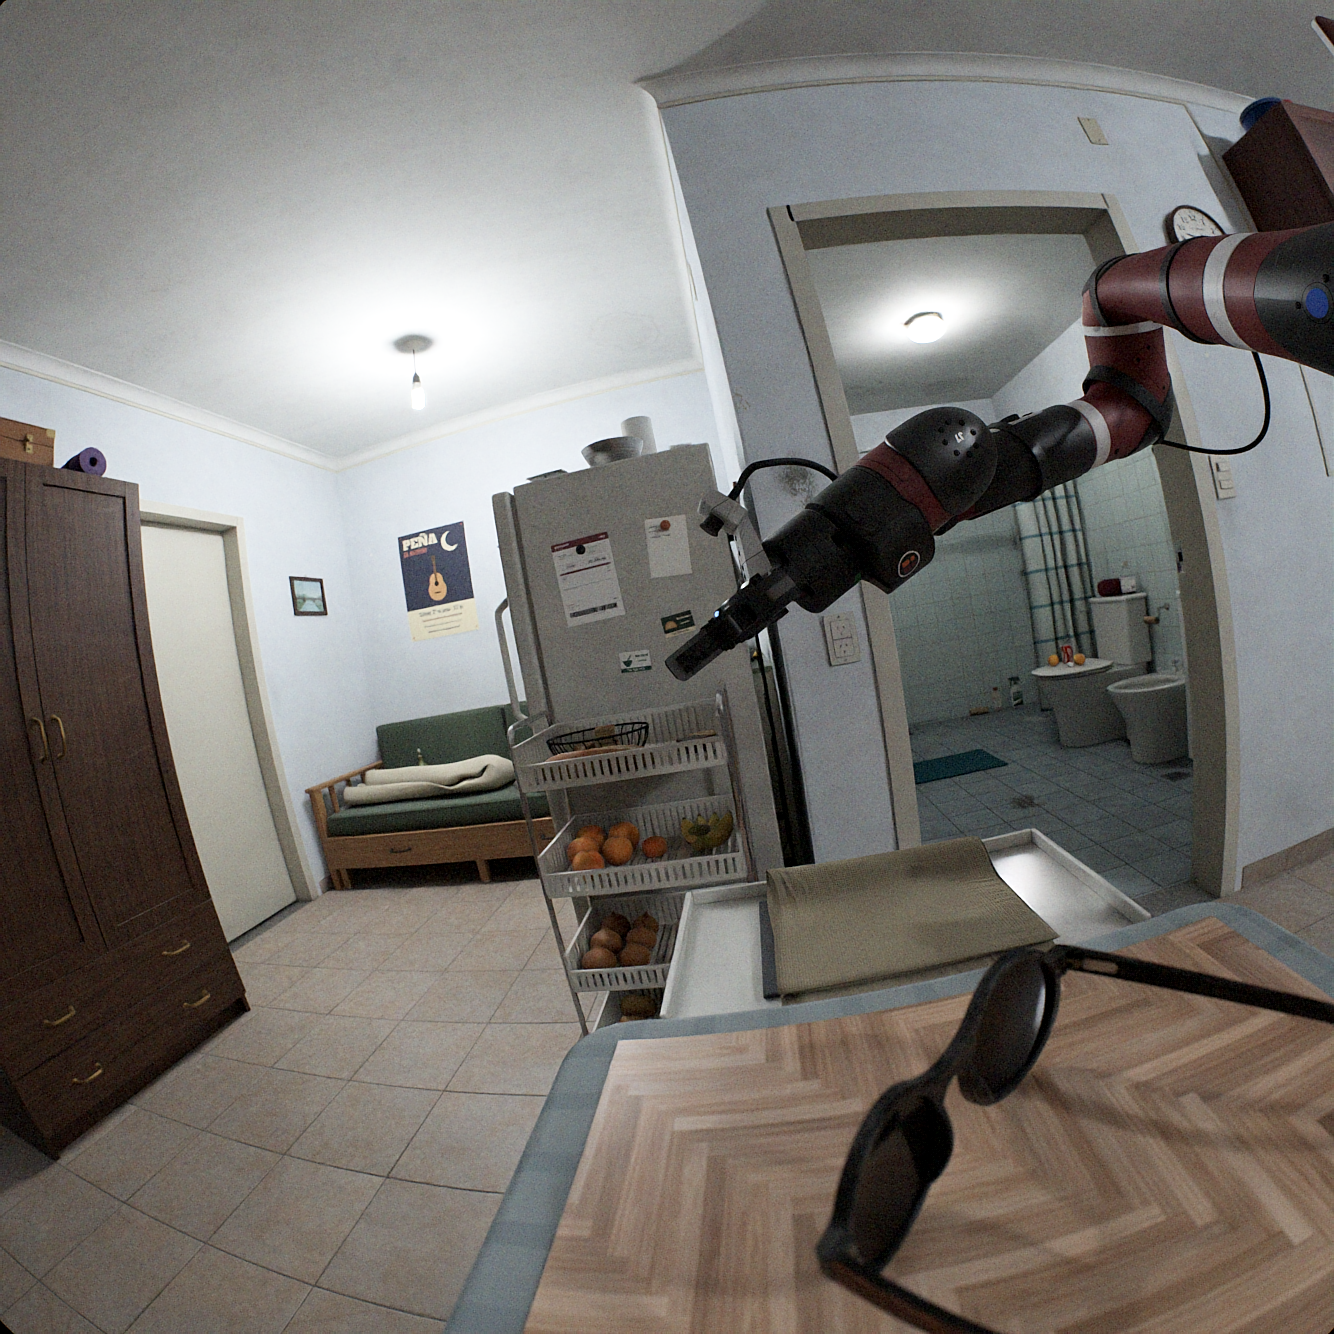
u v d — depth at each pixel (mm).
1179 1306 59
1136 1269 75
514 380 3081
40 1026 882
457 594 3520
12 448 1106
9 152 631
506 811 2713
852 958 283
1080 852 1823
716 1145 162
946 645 4327
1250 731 1226
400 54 957
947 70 1171
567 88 1214
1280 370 1131
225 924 2217
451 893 2661
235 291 1644
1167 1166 99
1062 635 3323
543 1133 178
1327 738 1187
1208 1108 110
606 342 2862
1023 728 3609
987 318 2732
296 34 786
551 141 1417
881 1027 206
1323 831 1202
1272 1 536
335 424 3013
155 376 1920
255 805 2604
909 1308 69
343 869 2844
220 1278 592
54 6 367
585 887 1190
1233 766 1232
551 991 1702
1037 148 1173
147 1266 560
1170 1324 56
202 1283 567
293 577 3033
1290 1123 88
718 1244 122
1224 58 847
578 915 1526
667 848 1311
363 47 898
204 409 2346
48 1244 499
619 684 1469
